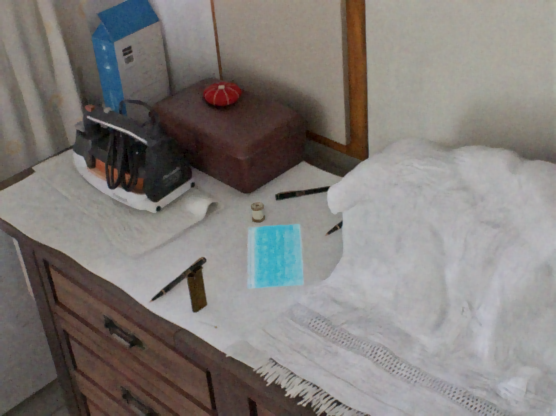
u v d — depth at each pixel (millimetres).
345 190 1392
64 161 1910
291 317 1443
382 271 1421
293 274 1543
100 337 1733
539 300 1218
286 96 1933
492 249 1248
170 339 1461
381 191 1370
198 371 1496
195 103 1858
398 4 1643
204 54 2130
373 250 1420
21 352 2291
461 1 1542
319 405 1290
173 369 1564
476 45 1563
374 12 1693
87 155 1804
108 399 1862
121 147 1738
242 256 1597
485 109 1614
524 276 1211
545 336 1235
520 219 1242
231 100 1819
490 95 1592
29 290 2150
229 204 1735
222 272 1564
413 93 1719
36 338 2312
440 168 1321
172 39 2193
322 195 1735
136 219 1711
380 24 1697
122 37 1845
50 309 1858
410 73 1701
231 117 1797
